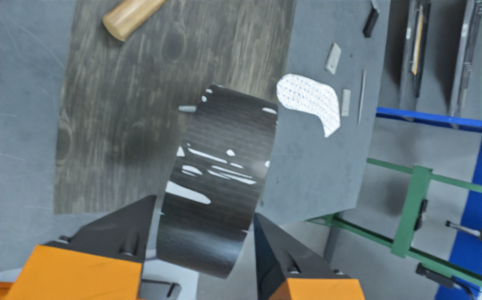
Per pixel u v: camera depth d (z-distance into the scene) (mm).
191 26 318
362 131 688
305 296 111
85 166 269
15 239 232
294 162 512
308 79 483
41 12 212
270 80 426
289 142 490
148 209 142
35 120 228
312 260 138
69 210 264
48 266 83
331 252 2513
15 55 206
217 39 347
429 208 1878
